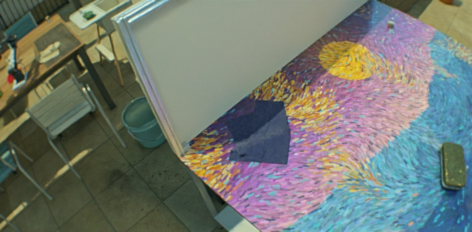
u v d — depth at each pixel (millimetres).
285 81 1358
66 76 3073
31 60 2066
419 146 1060
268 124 1209
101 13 2357
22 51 2222
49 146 2443
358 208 950
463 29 2905
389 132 1122
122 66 3012
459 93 1198
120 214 1971
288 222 956
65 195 2100
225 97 1227
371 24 1584
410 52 1408
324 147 1121
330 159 1085
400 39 1481
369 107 1213
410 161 1027
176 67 954
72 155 2348
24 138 2551
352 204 963
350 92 1277
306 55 1456
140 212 1972
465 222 822
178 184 2087
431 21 3024
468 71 1282
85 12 2445
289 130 1173
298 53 1459
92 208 2014
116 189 2104
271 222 964
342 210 955
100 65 3089
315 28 1451
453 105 1159
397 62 1368
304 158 1102
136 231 1882
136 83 2809
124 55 3133
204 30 953
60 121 1990
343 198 982
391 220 899
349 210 951
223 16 977
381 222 902
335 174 1044
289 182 1049
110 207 2011
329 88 1304
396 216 904
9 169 1756
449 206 879
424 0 3349
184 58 958
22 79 1885
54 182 2186
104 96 2485
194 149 1183
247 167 1107
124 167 2221
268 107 1257
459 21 3018
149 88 888
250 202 1019
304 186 1032
